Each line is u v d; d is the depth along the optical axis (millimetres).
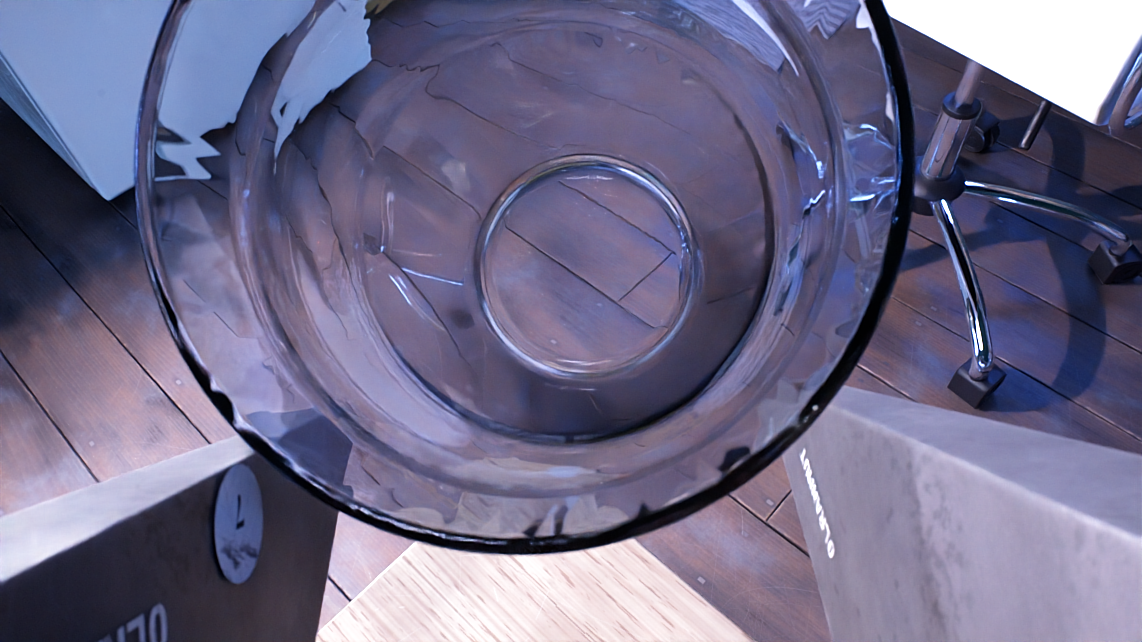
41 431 1259
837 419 102
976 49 782
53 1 1251
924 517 78
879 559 90
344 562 1107
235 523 90
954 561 72
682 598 298
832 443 105
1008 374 1222
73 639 60
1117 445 1143
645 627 292
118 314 1392
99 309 1401
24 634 55
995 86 1616
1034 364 1230
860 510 96
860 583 97
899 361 1247
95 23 1314
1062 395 1198
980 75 1098
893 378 1229
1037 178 1459
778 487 1136
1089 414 1174
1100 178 1451
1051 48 713
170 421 1257
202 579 82
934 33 816
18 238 1517
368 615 300
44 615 57
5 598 54
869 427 91
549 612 297
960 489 70
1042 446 73
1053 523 56
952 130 1163
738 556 1081
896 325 1287
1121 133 733
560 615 297
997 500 63
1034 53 729
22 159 1655
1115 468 64
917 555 80
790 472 127
